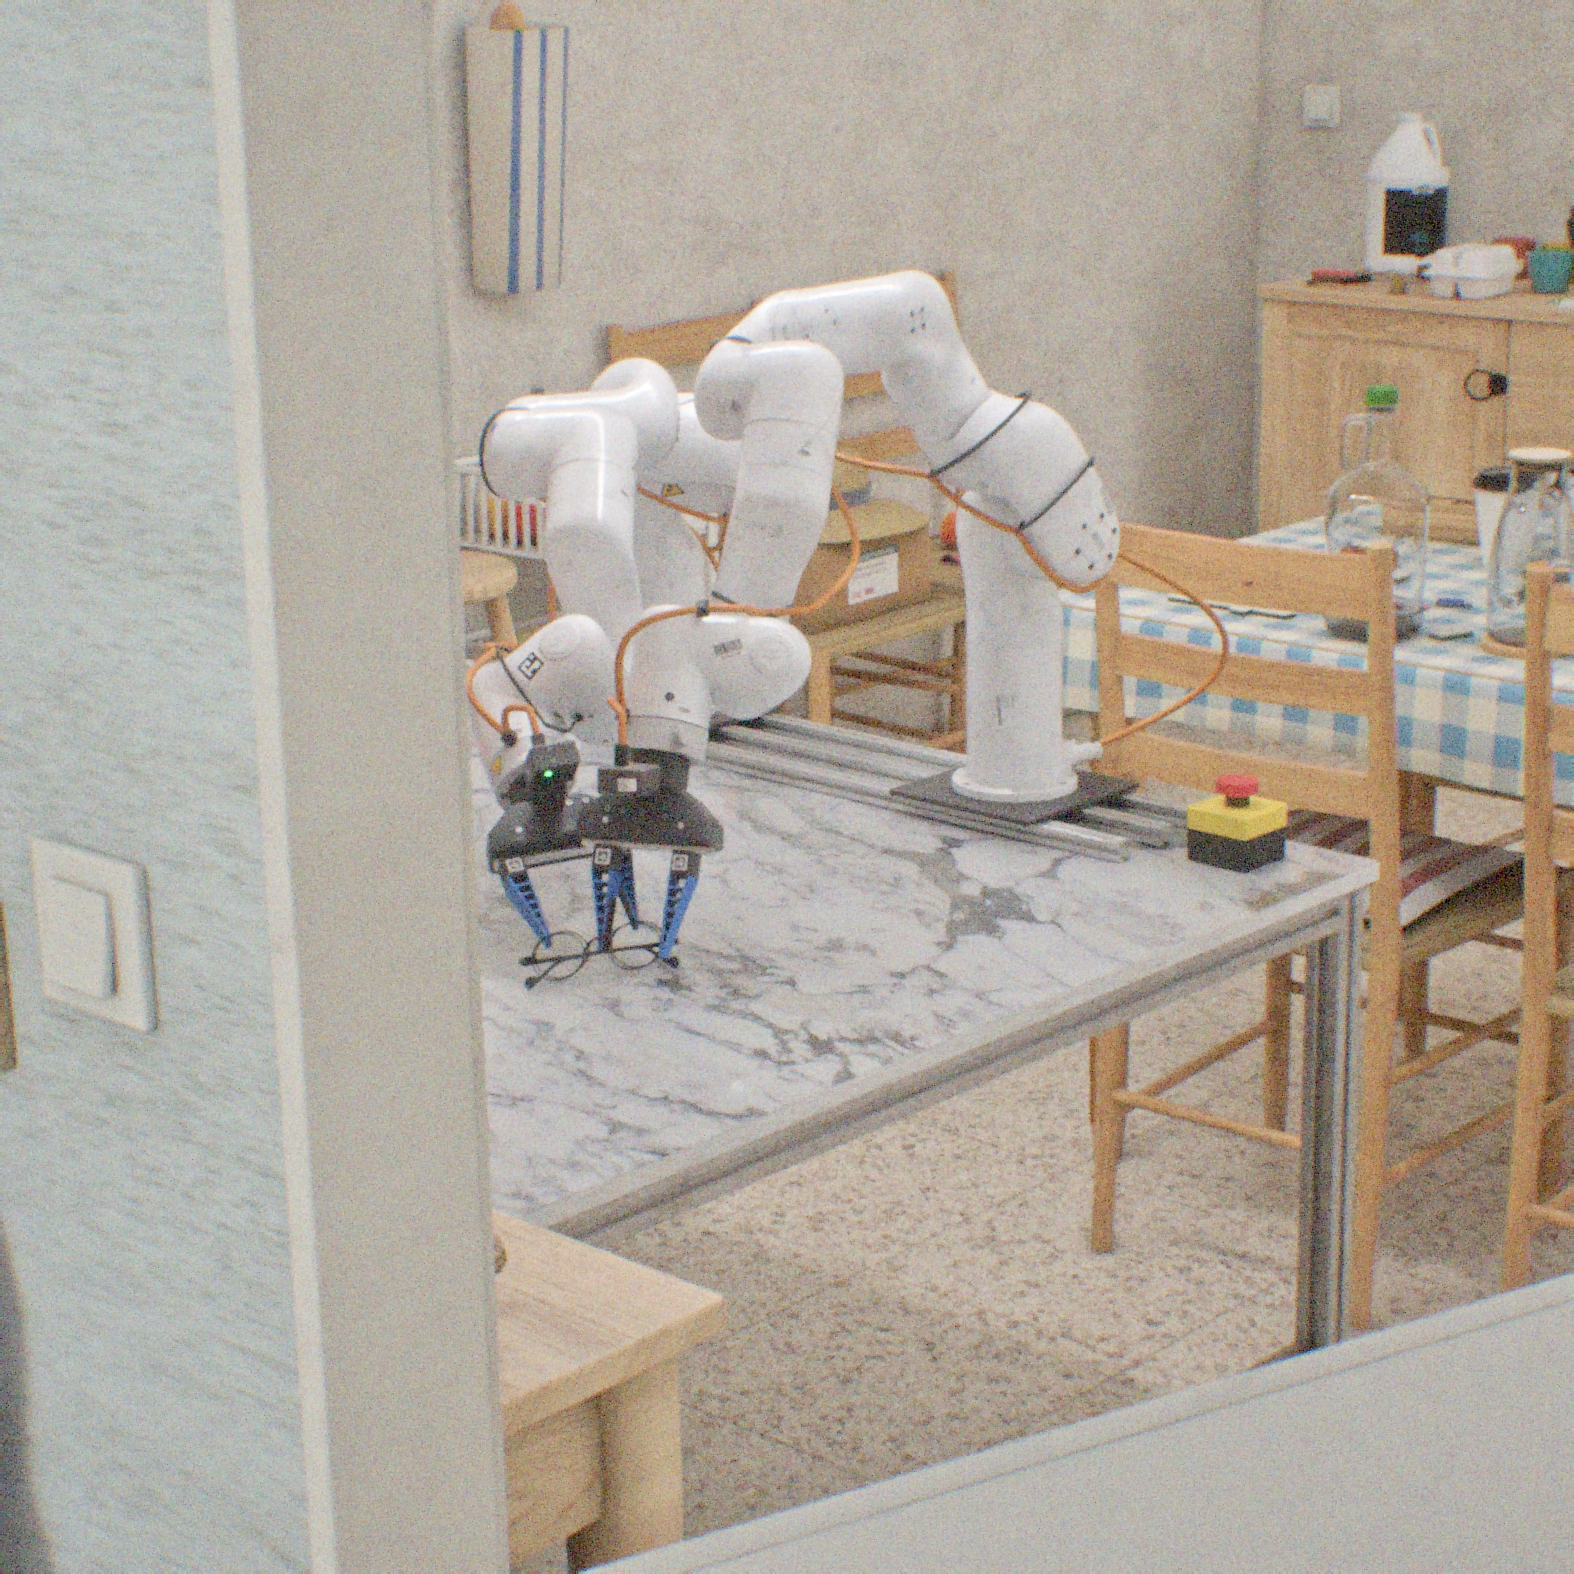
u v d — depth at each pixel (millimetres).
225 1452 1576
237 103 1344
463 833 1515
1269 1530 1796
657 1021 2684
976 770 3219
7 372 1499
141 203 1404
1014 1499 1744
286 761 1424
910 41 5726
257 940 1466
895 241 5790
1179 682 3685
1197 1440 1805
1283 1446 1825
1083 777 3275
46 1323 1662
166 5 1363
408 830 1485
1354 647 3748
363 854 1467
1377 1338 1882
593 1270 2006
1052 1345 3708
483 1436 1593
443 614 1478
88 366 1456
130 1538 1653
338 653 1435
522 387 5176
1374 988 3636
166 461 1433
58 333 1466
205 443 1411
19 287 1478
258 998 1475
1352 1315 3727
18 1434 1706
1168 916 2925
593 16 5150
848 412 5776
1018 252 6056
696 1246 3992
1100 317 6280
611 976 2795
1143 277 6361
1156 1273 3891
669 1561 1650
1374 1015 3641
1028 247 6076
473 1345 1577
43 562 1514
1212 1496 1792
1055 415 3036
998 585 3161
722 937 2891
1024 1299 3827
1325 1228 3150
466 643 5086
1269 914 2947
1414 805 4398
